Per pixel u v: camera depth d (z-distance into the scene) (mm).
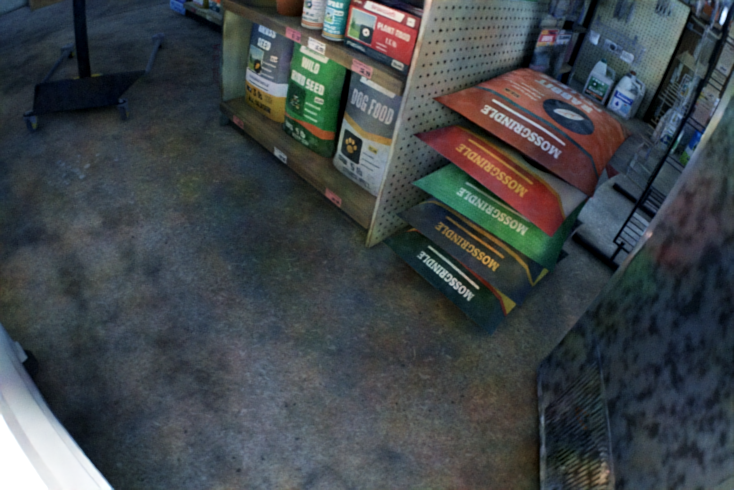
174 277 985
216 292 979
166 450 696
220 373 838
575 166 719
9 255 910
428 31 772
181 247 1055
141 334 859
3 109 1392
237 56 1336
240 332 917
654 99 2568
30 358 691
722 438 339
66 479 431
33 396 503
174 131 1416
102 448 661
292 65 1169
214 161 1327
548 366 891
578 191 849
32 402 491
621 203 1618
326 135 1214
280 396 828
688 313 486
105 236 1030
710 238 468
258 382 841
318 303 1011
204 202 1186
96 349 805
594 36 2365
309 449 759
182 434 727
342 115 1459
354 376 891
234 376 839
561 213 797
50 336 793
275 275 1048
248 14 1097
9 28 2163
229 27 1239
